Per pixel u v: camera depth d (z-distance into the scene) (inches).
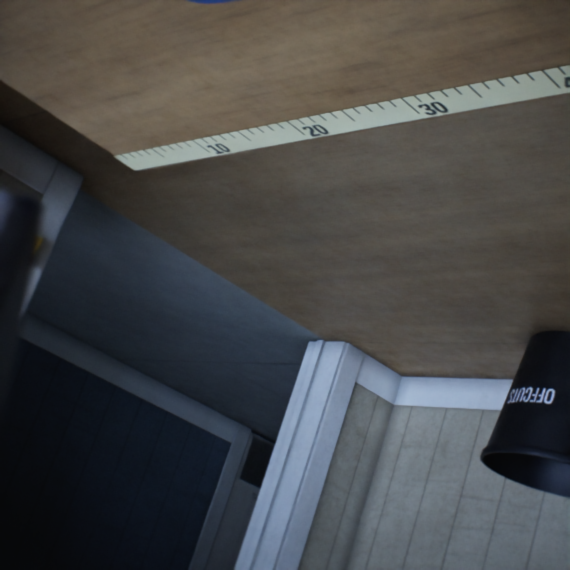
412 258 101.81
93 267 133.40
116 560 171.19
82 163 104.47
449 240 95.81
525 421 102.96
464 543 118.72
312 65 25.93
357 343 129.78
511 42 22.80
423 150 82.54
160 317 144.56
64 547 165.13
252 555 122.33
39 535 162.44
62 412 166.98
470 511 120.30
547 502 114.54
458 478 123.59
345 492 128.62
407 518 125.47
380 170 87.58
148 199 107.83
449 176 85.08
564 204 83.72
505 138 77.47
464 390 129.05
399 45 24.11
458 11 22.37
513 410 104.94
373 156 85.77
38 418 164.08
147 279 131.31
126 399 175.12
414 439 130.64
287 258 111.24
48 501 163.98
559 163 78.39
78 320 158.88
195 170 98.17
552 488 111.99
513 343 114.40
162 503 178.11
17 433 161.48
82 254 130.03
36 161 104.04
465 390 128.95
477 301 106.74
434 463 126.89
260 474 192.73
